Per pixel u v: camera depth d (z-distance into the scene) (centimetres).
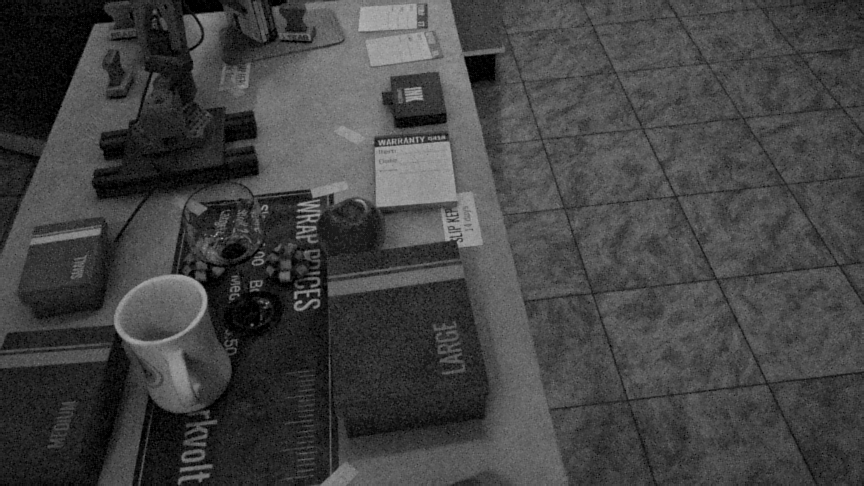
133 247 101.4
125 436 81.4
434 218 102.4
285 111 121.3
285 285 95.3
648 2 322.0
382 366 78.2
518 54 299.1
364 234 92.1
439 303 83.6
